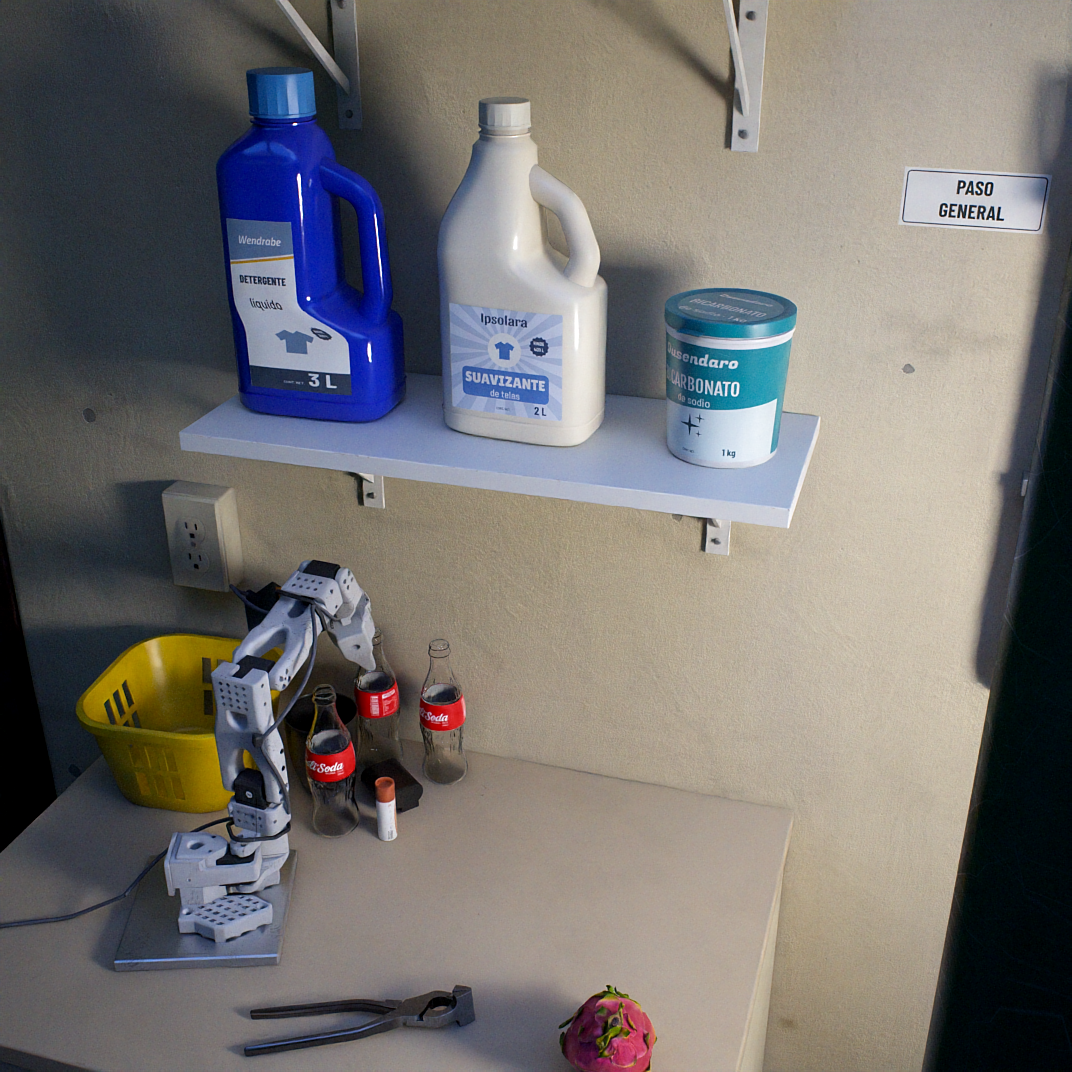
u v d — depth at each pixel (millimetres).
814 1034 1576
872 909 1473
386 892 1317
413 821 1418
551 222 1240
